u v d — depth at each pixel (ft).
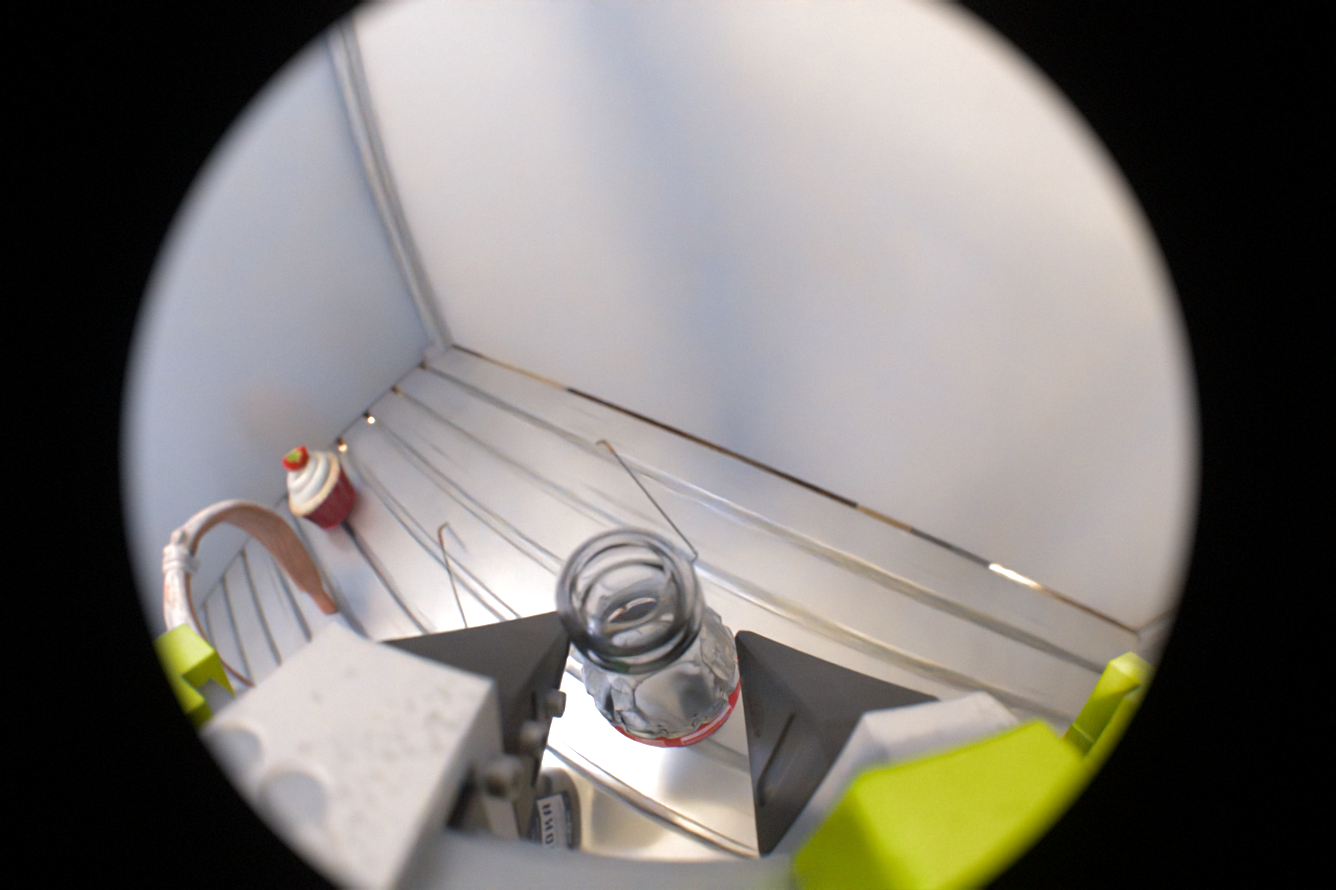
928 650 0.614
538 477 1.010
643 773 0.542
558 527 0.889
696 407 0.949
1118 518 0.408
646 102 0.471
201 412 0.657
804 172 0.449
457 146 0.705
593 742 0.584
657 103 0.465
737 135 0.454
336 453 1.131
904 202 0.397
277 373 0.886
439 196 0.873
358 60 0.549
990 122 0.244
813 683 0.201
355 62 0.546
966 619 0.667
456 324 1.339
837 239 0.498
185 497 0.642
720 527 0.857
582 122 0.545
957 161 0.310
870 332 0.573
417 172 0.837
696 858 0.426
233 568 0.819
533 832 0.315
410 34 0.460
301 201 0.716
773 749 0.184
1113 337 0.289
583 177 0.641
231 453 0.791
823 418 0.755
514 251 0.894
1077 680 0.455
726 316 0.720
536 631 0.246
